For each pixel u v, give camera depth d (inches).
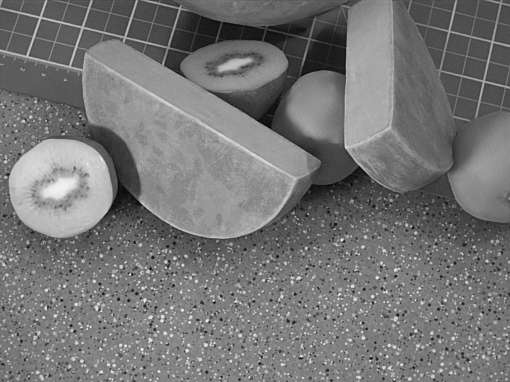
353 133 27.50
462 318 30.19
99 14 32.34
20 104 31.74
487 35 32.20
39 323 30.13
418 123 28.35
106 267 30.53
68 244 30.70
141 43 32.11
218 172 28.80
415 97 28.88
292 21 30.89
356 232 30.80
